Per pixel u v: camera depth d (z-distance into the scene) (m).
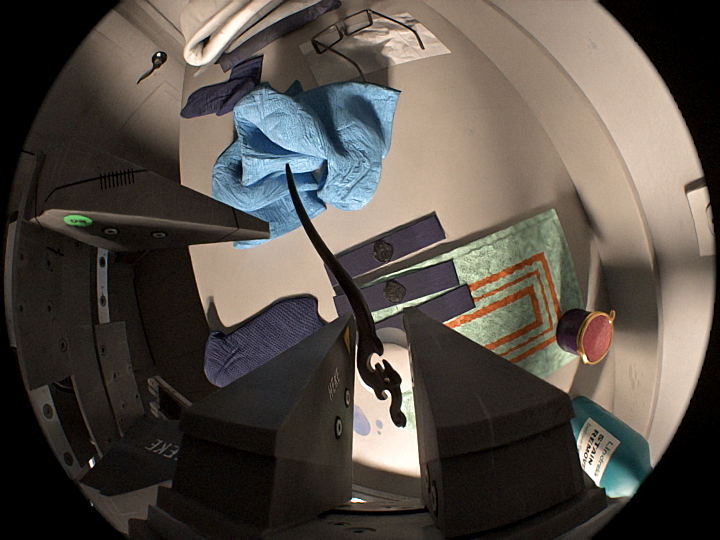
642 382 0.144
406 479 0.267
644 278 0.148
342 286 0.120
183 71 0.545
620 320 0.202
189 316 1.403
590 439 0.148
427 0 0.273
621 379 0.194
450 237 0.274
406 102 0.288
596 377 0.222
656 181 0.103
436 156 0.279
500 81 0.263
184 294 1.416
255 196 0.254
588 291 0.235
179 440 0.065
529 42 0.166
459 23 0.258
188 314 1.405
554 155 0.248
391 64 0.292
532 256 0.251
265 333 0.304
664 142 0.071
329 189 0.238
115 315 1.249
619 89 0.096
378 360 0.114
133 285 1.526
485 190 0.267
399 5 0.296
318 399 0.055
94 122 0.437
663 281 0.122
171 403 0.303
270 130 0.218
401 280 0.276
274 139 0.226
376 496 0.261
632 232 0.156
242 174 0.263
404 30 0.291
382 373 0.104
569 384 0.233
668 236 0.105
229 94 0.334
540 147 0.253
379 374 0.104
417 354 0.059
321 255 0.128
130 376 0.077
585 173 0.209
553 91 0.189
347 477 0.065
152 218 0.057
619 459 0.086
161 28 0.280
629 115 0.103
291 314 0.299
